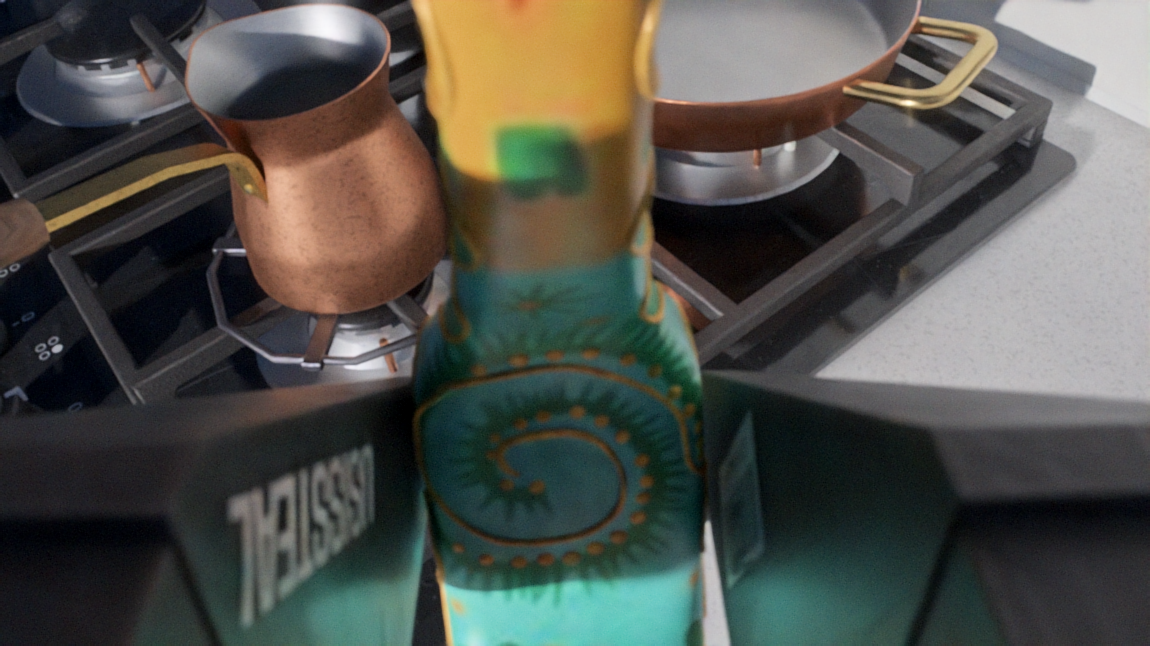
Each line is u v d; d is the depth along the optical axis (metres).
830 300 0.404
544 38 0.053
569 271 0.078
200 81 0.328
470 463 0.109
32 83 0.568
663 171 0.464
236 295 0.437
